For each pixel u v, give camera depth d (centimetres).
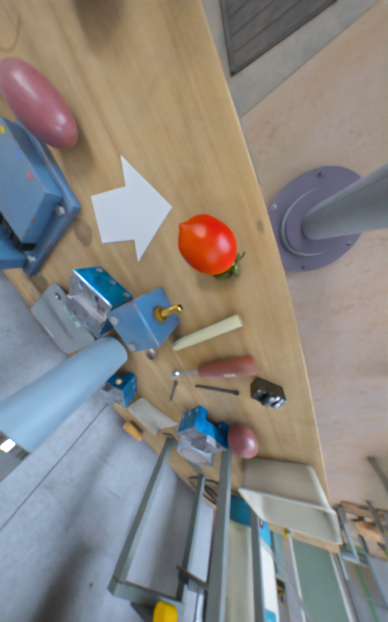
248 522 47.6
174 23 10.3
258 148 69.1
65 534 31.8
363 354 95.1
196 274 19.6
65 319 32.6
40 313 35.8
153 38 11.1
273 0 47.7
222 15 52.3
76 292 21.7
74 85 14.2
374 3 42.2
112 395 34.3
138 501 48.7
